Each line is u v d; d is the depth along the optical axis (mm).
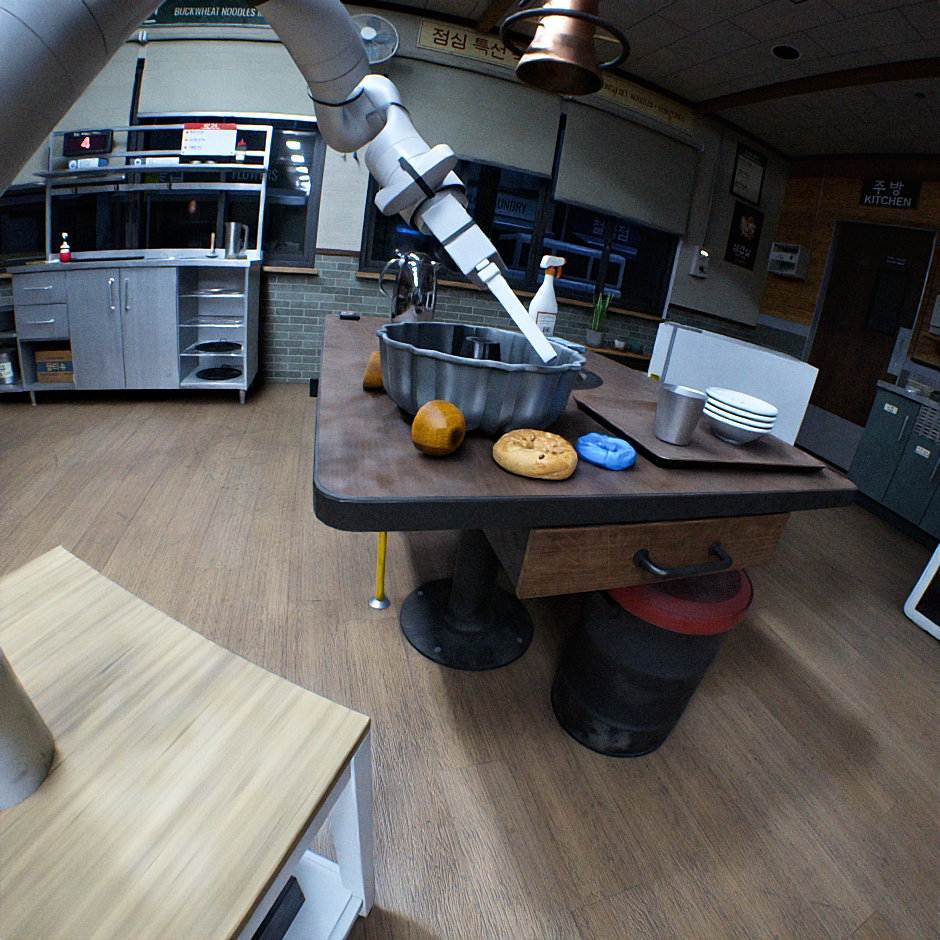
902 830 685
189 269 2375
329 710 354
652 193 3252
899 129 2071
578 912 605
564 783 856
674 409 602
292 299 2938
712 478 537
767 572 1734
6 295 2218
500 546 526
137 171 2120
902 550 2104
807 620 1452
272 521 1583
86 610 379
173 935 169
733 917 578
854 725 1002
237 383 2543
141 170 2104
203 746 294
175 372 2390
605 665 867
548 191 3147
